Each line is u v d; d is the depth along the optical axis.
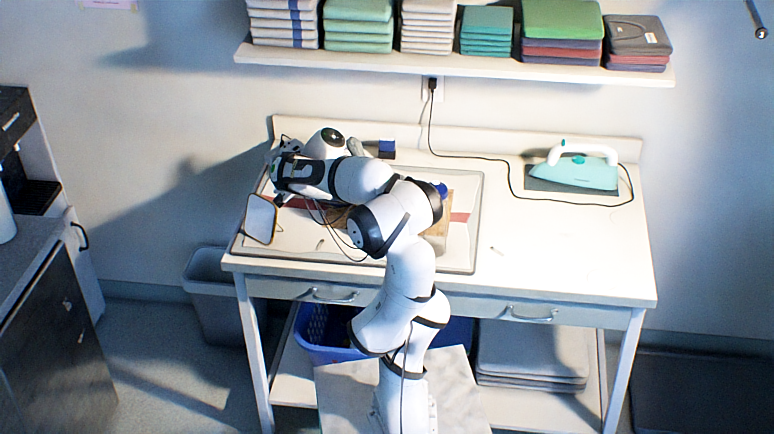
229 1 2.687
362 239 1.751
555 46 2.343
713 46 2.549
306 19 2.416
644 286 2.371
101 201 3.314
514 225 2.587
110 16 2.784
